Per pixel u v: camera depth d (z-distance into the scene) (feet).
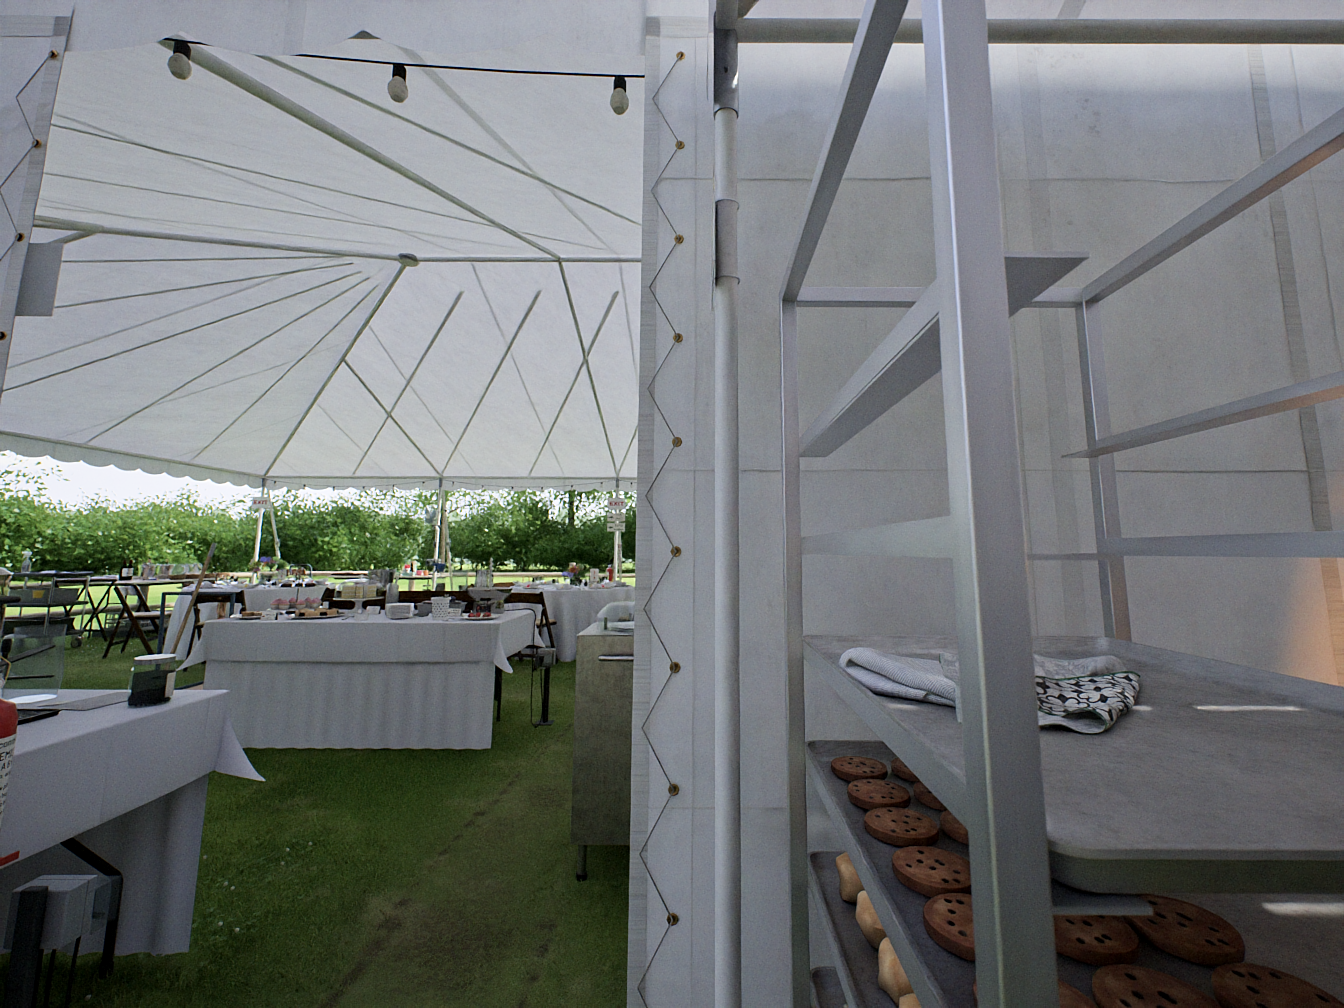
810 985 2.660
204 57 5.680
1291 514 3.597
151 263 16.391
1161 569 3.560
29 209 3.889
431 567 113.600
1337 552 1.888
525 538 111.698
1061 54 4.053
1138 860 0.855
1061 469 3.644
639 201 11.866
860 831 2.140
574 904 6.760
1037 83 4.031
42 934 4.012
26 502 69.546
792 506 3.001
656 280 3.813
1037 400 3.694
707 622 3.505
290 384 25.255
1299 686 1.990
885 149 3.956
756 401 3.707
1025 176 3.917
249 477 33.057
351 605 14.978
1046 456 3.651
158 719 5.440
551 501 121.389
